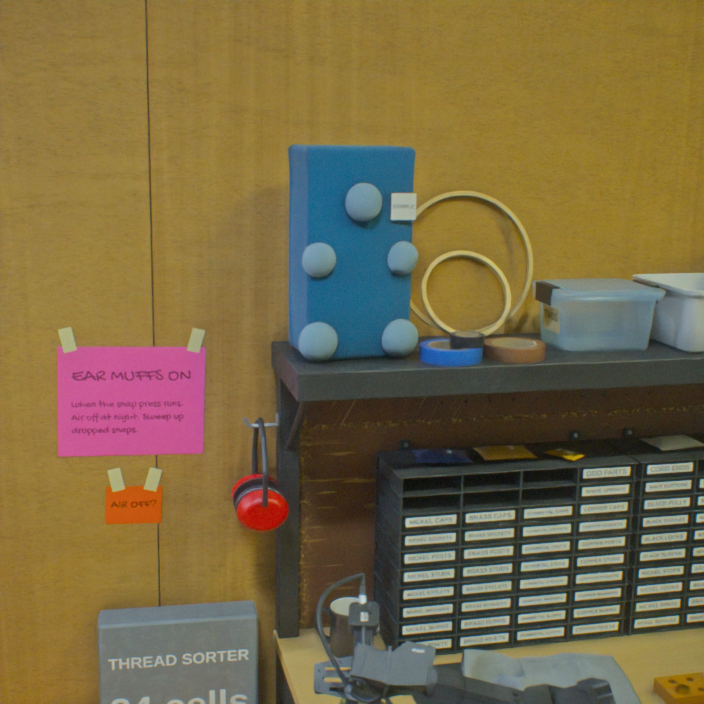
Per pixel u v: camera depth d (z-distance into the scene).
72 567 2.026
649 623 2.150
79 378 1.951
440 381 1.820
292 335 1.932
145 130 1.885
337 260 1.802
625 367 1.898
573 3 2.020
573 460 2.049
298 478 2.042
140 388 1.982
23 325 1.908
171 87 1.880
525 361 1.858
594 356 1.926
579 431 2.195
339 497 2.104
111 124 1.869
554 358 1.904
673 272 2.194
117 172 1.889
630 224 2.147
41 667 2.054
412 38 1.962
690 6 2.077
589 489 2.050
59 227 1.886
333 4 1.915
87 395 1.961
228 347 2.006
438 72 1.987
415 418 2.106
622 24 2.052
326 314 1.820
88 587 2.042
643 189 2.138
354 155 1.779
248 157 1.938
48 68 1.825
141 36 1.850
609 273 2.160
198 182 1.927
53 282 1.904
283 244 1.988
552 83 2.045
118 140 1.878
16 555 1.995
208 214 1.943
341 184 1.779
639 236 2.158
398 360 1.866
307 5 1.905
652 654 2.070
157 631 1.980
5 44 1.801
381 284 1.836
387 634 2.084
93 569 2.037
